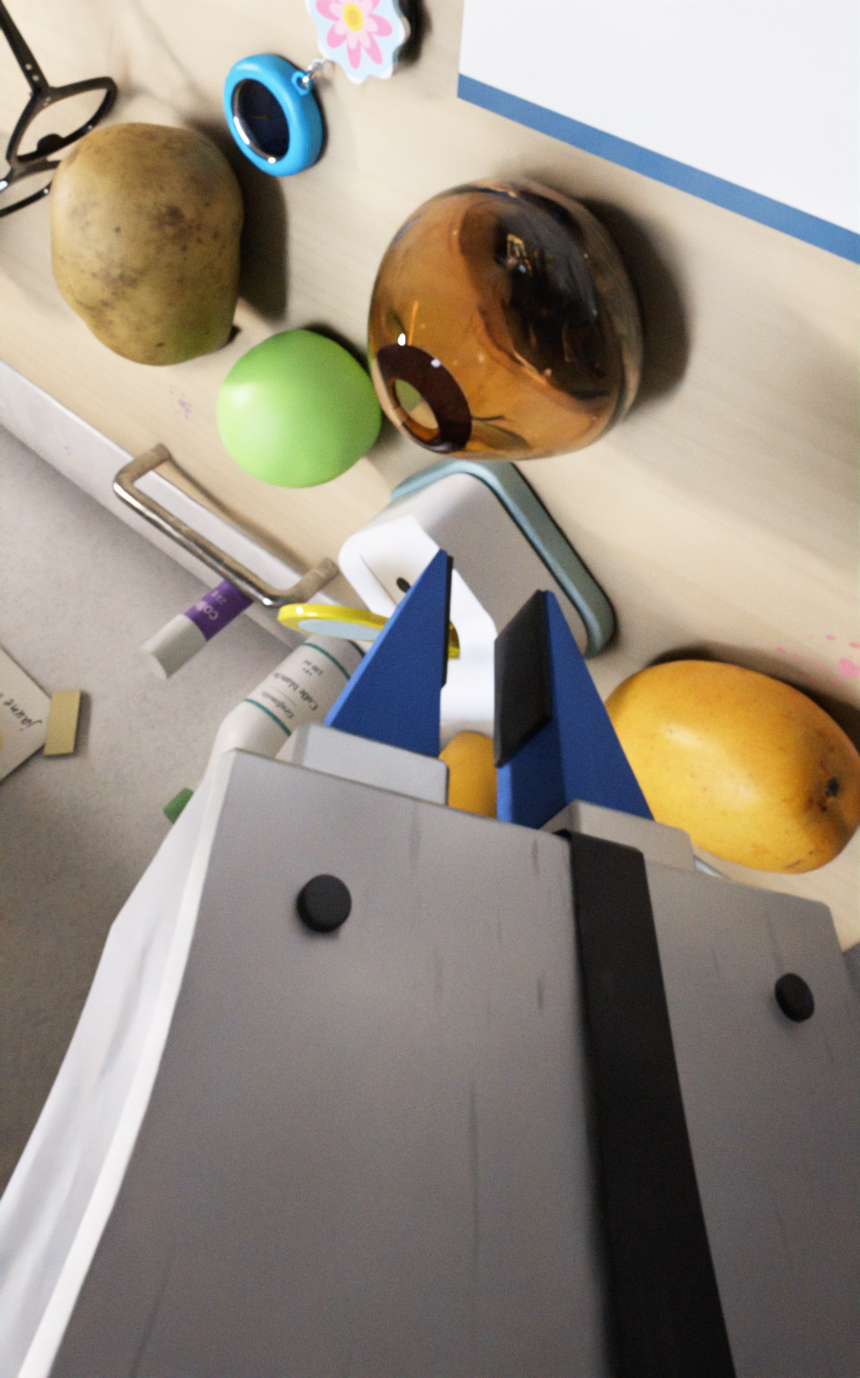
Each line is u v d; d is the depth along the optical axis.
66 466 0.656
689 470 0.284
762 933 0.122
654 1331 0.082
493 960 0.099
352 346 0.356
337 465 0.347
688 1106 0.098
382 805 0.107
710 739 0.280
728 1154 0.096
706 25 0.193
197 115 0.333
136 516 0.623
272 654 0.596
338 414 0.337
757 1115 0.101
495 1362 0.077
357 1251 0.075
